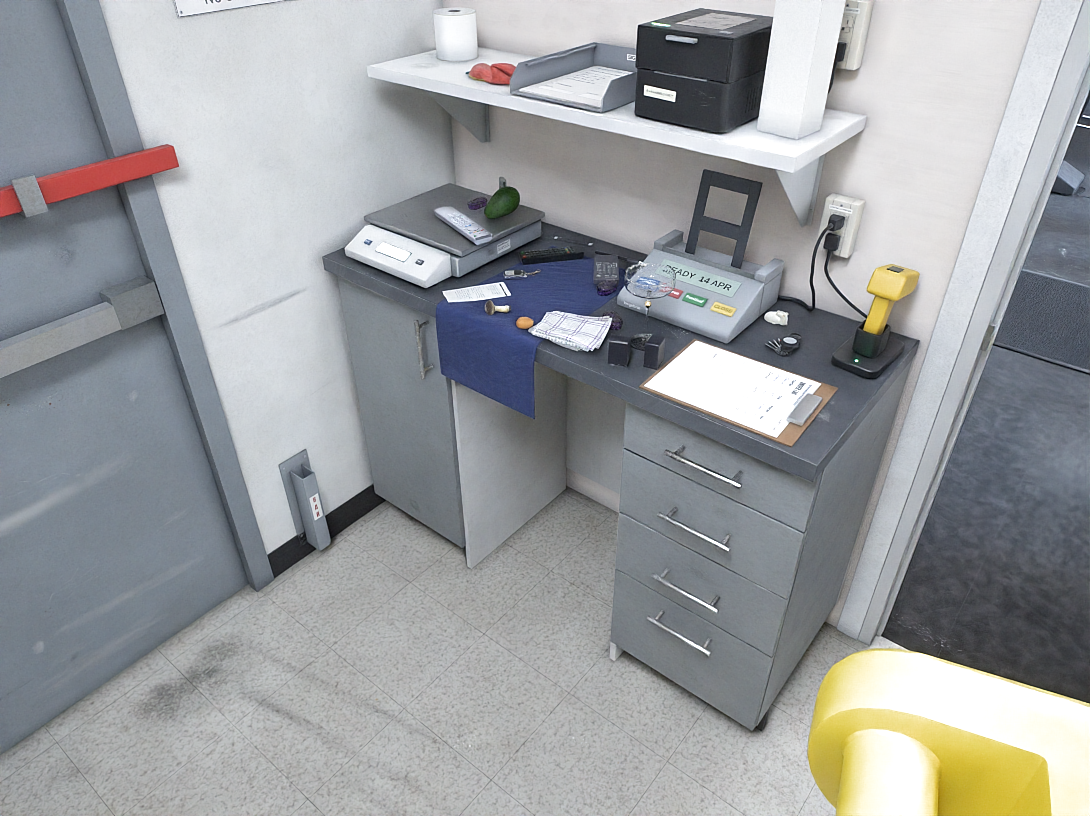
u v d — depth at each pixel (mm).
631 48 1798
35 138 1507
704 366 1612
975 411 3098
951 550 2492
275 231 1964
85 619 1978
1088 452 2889
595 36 1865
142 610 2104
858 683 628
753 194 1712
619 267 1993
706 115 1453
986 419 3055
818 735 644
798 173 1597
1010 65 1376
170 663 2158
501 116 2163
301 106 1894
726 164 1804
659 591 1856
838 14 1356
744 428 1445
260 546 2303
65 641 1956
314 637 2227
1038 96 1365
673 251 1838
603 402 2410
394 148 2164
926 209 1574
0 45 1411
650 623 1937
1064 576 2403
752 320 1749
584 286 1909
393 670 2137
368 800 1848
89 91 1532
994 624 2257
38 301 1618
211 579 2253
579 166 2072
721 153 1436
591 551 2493
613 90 1572
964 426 3019
